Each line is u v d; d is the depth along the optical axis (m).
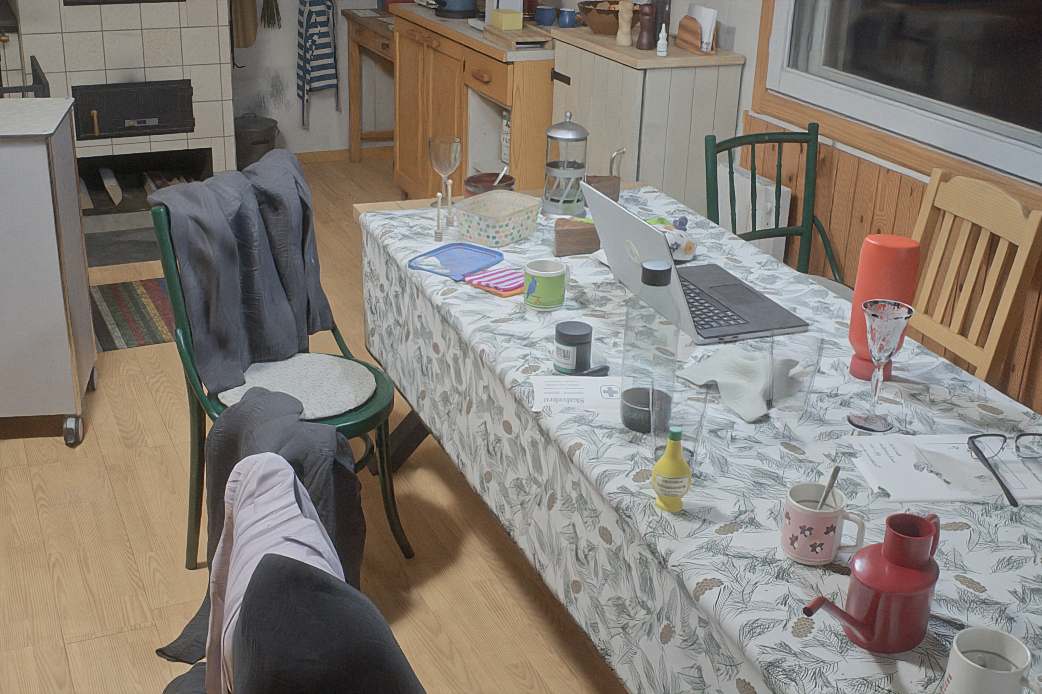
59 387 3.376
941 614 1.537
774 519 1.735
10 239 3.193
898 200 3.344
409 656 2.636
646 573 1.725
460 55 4.621
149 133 5.072
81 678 2.522
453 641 2.690
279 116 6.103
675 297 2.287
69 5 4.758
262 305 2.754
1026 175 2.915
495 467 2.273
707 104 3.906
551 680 2.580
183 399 3.728
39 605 2.746
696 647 1.612
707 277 2.599
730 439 1.957
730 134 3.985
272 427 2.516
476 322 2.351
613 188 3.107
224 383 2.689
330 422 2.605
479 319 2.369
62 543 2.980
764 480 1.838
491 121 4.715
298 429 2.518
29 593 2.785
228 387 2.688
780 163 3.491
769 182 3.764
